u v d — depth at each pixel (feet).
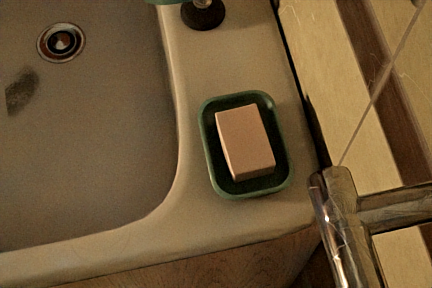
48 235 1.987
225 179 1.624
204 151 1.690
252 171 1.568
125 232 1.591
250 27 1.876
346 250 0.630
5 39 2.414
